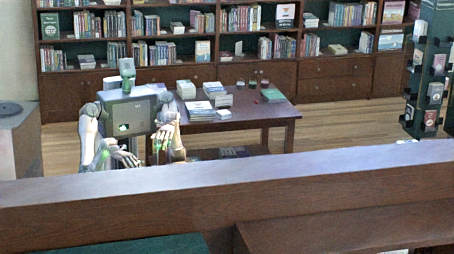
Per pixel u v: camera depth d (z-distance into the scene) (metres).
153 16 7.033
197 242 1.856
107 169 4.959
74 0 6.712
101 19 7.124
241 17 7.217
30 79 7.200
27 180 1.887
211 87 5.960
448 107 6.878
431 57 6.022
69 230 1.846
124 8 6.991
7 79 7.139
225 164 2.006
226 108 5.714
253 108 5.741
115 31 6.928
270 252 1.842
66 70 6.960
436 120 6.308
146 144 6.109
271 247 1.863
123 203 1.842
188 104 5.618
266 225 1.960
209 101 5.847
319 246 1.875
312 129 7.220
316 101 7.872
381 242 1.903
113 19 6.884
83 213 1.837
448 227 1.984
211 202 1.927
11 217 1.788
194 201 1.911
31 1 6.589
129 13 6.876
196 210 1.925
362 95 7.998
